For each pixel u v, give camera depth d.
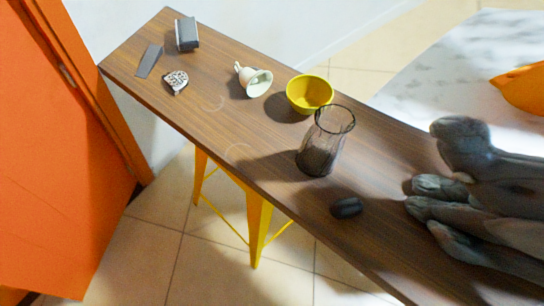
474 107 0.932
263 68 0.979
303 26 1.772
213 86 0.985
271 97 0.922
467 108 0.933
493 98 0.938
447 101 0.951
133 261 1.762
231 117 0.917
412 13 2.184
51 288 1.414
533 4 2.059
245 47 1.036
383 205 0.724
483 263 0.640
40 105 1.076
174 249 1.746
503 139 0.886
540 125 0.894
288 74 0.948
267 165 0.824
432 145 0.769
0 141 0.966
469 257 0.636
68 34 0.989
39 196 1.188
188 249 1.731
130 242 1.817
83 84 1.161
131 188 1.925
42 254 1.294
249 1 1.431
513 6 2.074
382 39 2.130
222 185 1.866
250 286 1.584
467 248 0.630
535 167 0.539
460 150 0.557
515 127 0.897
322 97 0.856
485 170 0.555
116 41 1.159
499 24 1.045
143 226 1.846
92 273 1.736
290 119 0.874
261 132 0.873
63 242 1.408
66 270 1.489
